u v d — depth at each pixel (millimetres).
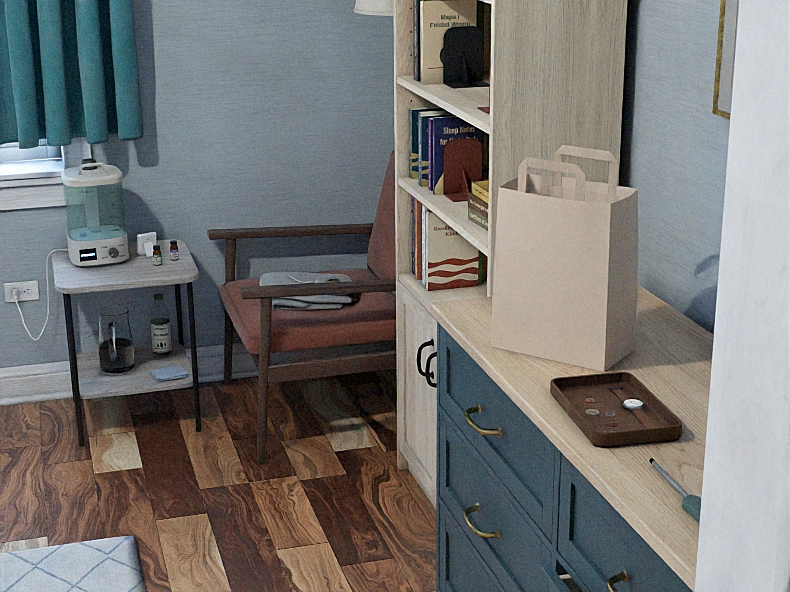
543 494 2318
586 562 2155
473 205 3201
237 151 4466
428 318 3509
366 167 4614
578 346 2471
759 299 1113
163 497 3820
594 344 2450
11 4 3948
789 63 1036
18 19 3967
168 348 4429
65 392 4541
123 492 3853
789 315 1073
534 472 2375
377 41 4484
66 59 4171
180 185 4447
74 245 4126
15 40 3981
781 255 1075
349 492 3839
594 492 2093
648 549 1918
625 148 3026
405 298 3715
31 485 3902
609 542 2074
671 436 2155
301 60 4430
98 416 4384
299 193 4575
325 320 4048
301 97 4470
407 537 3581
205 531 3624
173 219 4477
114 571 3417
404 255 3759
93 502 3794
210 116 4403
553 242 2434
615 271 2417
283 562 3459
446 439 2875
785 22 1035
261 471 3977
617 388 2367
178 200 4462
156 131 4367
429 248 3577
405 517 3690
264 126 4465
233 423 4319
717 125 2611
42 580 3377
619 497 1974
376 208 4673
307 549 3524
